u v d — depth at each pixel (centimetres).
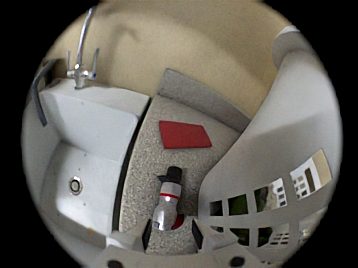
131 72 23.1
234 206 12.3
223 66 22.1
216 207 14.9
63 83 13.1
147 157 15.6
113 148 32.1
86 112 19.0
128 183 11.7
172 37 15.9
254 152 7.1
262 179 5.5
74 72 11.6
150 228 5.7
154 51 18.9
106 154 35.4
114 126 24.2
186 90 27.7
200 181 17.4
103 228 19.5
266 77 21.4
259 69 20.0
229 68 22.3
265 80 22.5
